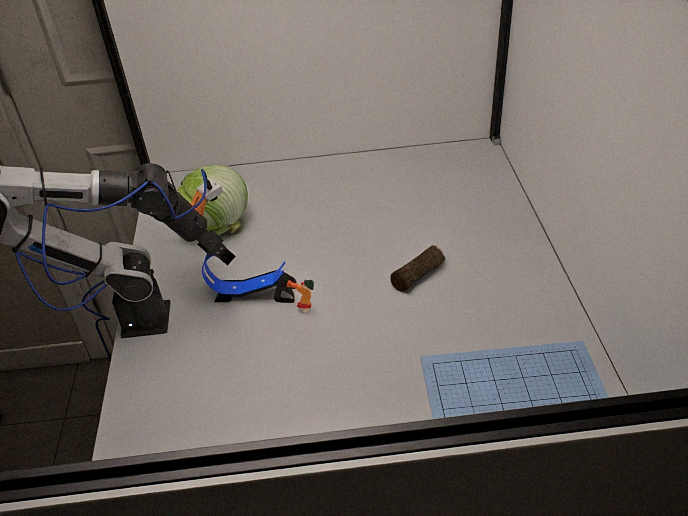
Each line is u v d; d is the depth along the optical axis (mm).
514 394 1201
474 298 1383
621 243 1149
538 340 1292
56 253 1210
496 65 1676
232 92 1657
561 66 1321
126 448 1170
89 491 373
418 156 1769
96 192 1153
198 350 1324
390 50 1628
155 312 1348
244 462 380
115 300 1318
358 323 1351
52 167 1894
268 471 375
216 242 1260
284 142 1761
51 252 1206
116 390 1263
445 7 1574
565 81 1310
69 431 2157
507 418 391
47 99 1765
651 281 1061
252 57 1605
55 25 1644
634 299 1125
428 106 1736
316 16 1558
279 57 1612
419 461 375
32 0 1602
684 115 917
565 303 1358
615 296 1196
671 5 919
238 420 1199
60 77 1727
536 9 1420
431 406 1193
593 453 388
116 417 1219
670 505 437
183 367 1295
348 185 1693
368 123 1750
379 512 406
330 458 379
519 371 1238
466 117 1767
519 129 1620
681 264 968
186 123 1698
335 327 1347
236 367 1287
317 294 1418
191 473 377
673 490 425
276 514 396
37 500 371
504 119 1730
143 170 1191
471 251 1487
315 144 1774
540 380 1220
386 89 1693
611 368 1234
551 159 1432
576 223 1335
